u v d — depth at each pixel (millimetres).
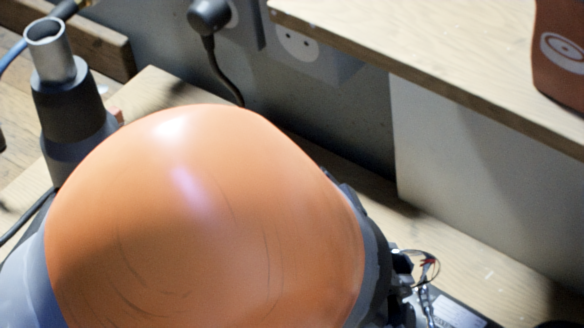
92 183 468
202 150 447
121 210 452
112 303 464
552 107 726
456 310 977
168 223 441
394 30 794
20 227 1210
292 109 1221
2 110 1404
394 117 1056
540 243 1031
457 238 1104
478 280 1071
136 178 450
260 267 442
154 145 452
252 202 444
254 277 441
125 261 453
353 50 803
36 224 1106
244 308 444
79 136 1053
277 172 460
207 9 1064
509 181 1002
